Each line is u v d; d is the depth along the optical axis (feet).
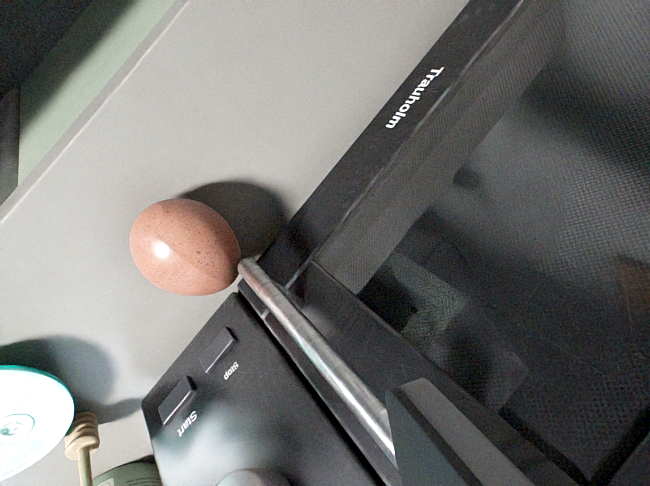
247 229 1.015
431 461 0.187
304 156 1.015
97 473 1.088
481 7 0.982
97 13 2.170
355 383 0.528
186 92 0.804
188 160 0.862
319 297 0.826
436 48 1.005
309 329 0.618
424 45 1.071
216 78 0.823
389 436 0.466
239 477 0.642
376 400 0.506
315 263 0.883
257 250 1.059
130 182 0.818
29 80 2.512
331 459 0.645
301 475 0.661
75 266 0.831
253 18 0.813
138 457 1.141
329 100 0.986
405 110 0.955
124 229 0.852
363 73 1.006
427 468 0.195
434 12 1.044
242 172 0.941
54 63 2.183
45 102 1.657
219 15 0.779
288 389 0.759
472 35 0.951
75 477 1.055
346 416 0.665
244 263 0.788
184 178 0.874
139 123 0.782
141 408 0.988
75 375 0.934
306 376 0.751
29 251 0.776
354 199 0.909
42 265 0.798
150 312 0.968
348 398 0.520
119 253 0.868
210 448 0.798
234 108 0.868
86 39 1.902
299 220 0.986
